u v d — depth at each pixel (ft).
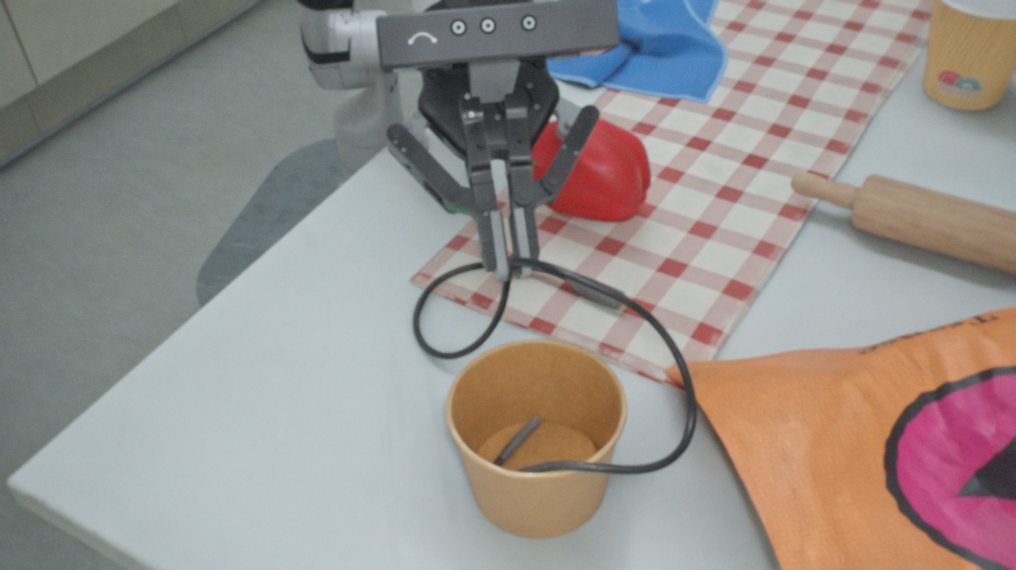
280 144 7.049
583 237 2.442
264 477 1.959
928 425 1.680
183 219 6.465
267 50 8.034
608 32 1.688
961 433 1.663
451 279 2.343
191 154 7.002
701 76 2.947
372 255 2.436
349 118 4.183
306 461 1.984
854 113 2.781
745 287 2.284
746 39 3.109
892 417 1.668
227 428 2.054
